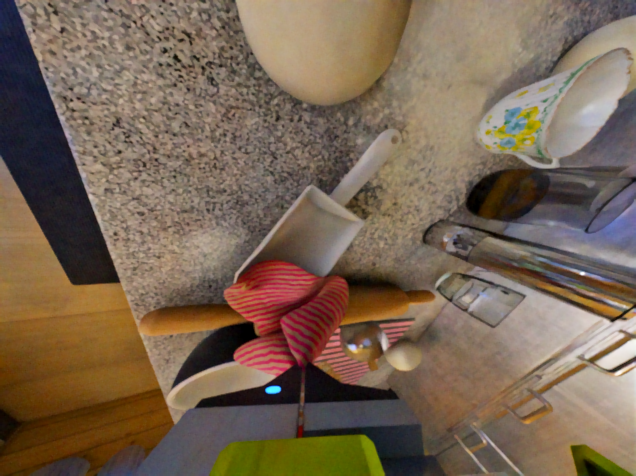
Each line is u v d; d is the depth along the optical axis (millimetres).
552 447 445
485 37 146
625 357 364
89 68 89
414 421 58
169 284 161
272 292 155
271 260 143
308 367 107
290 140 136
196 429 54
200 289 175
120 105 99
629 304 117
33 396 1116
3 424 1099
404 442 56
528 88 148
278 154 138
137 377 1335
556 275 145
